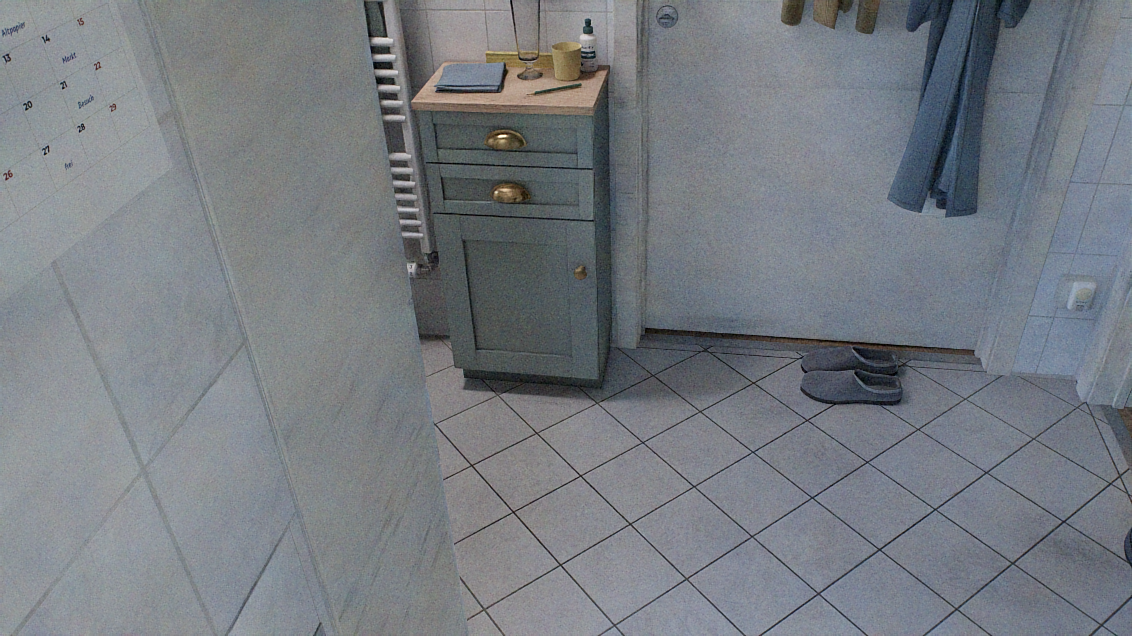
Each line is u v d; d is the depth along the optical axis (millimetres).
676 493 2229
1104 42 2007
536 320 2409
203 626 710
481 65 2201
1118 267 2309
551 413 2495
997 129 2261
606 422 2456
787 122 2343
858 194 2424
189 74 652
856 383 2450
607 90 2263
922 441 2348
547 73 2198
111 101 555
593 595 1986
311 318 874
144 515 626
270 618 821
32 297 510
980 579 1983
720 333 2775
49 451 532
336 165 907
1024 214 2320
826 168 2397
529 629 1920
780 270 2600
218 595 729
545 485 2268
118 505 598
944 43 2044
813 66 2248
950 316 2593
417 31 2276
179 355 654
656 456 2339
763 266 2602
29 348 511
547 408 2513
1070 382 2521
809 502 2188
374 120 996
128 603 615
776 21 2201
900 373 2582
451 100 2074
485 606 1973
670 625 1915
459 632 1499
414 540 1232
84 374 557
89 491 569
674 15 2225
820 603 1947
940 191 2277
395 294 1097
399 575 1180
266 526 802
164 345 636
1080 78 2059
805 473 2269
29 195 496
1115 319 2290
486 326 2450
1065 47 2096
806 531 2113
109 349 578
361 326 998
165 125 620
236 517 749
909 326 2635
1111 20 1979
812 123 2333
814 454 2324
